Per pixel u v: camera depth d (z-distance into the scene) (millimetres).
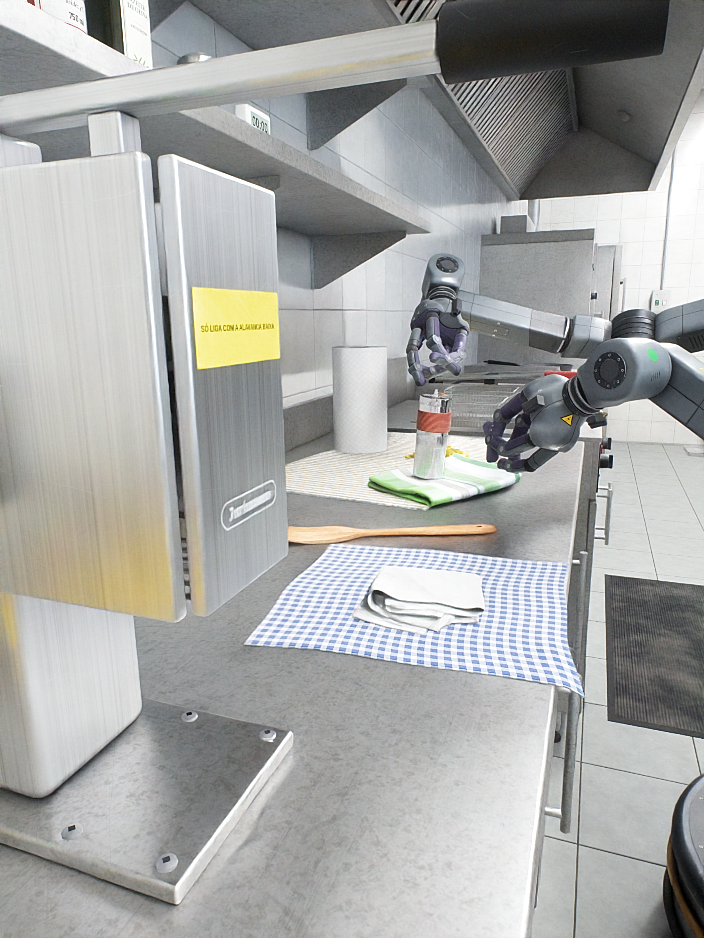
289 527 916
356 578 752
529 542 866
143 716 477
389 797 410
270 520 359
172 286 272
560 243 3601
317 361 1657
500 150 3533
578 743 1840
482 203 3708
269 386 347
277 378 356
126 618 447
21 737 380
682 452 5659
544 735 468
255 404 334
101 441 291
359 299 1916
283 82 274
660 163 3610
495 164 3619
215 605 311
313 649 593
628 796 1636
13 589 333
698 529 3643
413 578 703
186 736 454
